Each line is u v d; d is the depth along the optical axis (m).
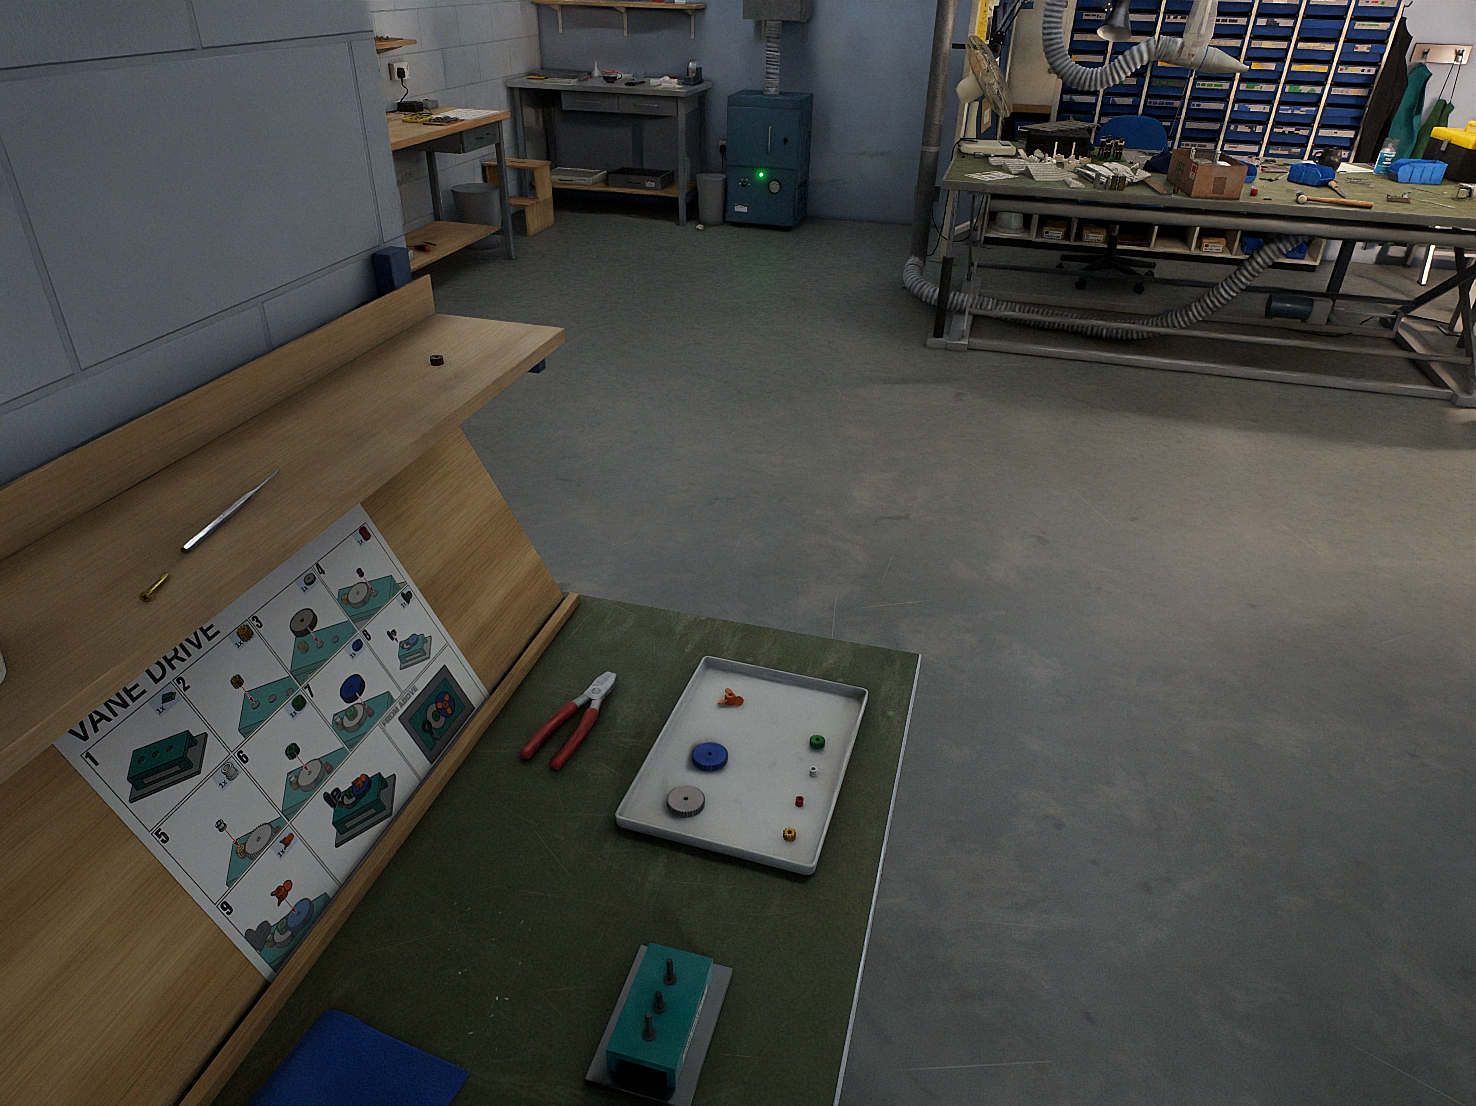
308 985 0.887
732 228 6.970
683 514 3.409
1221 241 6.343
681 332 5.041
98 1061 0.750
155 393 0.897
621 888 0.986
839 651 1.330
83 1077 0.738
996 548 3.256
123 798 0.816
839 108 6.889
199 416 0.907
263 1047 0.837
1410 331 5.155
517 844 1.032
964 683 2.645
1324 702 2.608
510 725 1.190
